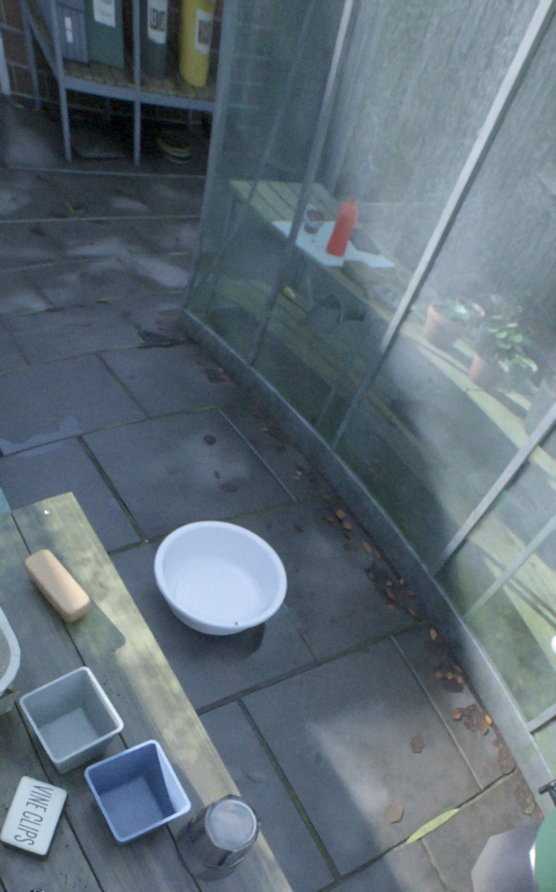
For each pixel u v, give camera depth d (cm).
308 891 170.9
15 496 197.3
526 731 189.0
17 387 218.3
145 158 336.4
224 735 181.5
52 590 84.2
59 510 93.9
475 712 201.6
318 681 193.2
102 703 76.3
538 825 161.8
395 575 215.2
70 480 203.4
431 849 182.0
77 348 234.2
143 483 208.1
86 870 76.9
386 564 216.0
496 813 190.7
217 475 215.3
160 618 190.4
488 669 195.0
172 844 79.9
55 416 214.3
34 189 294.6
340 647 199.1
